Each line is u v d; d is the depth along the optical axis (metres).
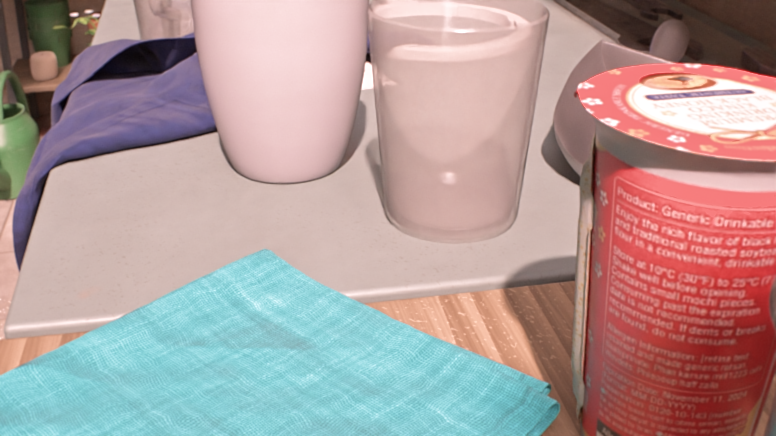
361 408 0.287
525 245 0.392
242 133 0.431
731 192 0.203
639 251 0.222
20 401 0.283
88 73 0.583
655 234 0.217
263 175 0.445
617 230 0.226
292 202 0.430
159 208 0.425
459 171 0.463
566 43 0.676
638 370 0.236
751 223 0.206
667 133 0.207
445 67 0.620
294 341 0.320
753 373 0.232
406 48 0.629
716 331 0.222
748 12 0.728
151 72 0.609
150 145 0.495
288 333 0.324
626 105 0.224
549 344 0.326
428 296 0.365
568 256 0.384
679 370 0.230
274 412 0.284
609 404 0.249
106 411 0.284
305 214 0.419
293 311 0.337
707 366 0.227
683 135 0.206
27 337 0.329
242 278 0.348
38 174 0.465
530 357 0.319
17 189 2.311
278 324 0.329
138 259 0.381
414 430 0.277
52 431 0.274
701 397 0.232
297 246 0.391
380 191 0.441
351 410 0.286
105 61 0.575
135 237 0.399
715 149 0.199
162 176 0.457
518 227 0.408
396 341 0.316
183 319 0.327
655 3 0.775
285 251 0.387
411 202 0.430
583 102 0.226
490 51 0.635
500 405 0.285
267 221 0.413
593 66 0.521
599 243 0.237
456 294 0.357
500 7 0.776
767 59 0.604
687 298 0.219
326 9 0.402
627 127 0.210
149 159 0.477
